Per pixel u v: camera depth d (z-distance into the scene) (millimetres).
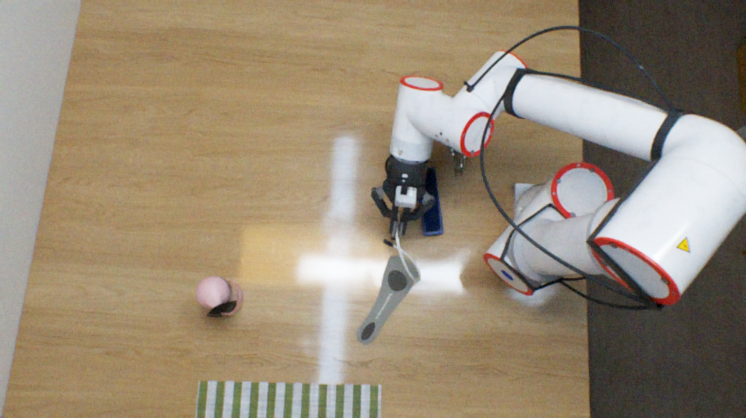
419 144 1091
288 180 1359
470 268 1320
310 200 1349
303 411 1241
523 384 1264
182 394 1246
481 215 1348
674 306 2119
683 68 2337
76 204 1336
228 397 1244
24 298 1285
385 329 1285
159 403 1241
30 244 1297
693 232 685
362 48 1439
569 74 1434
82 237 1319
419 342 1280
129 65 1417
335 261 1317
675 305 2120
